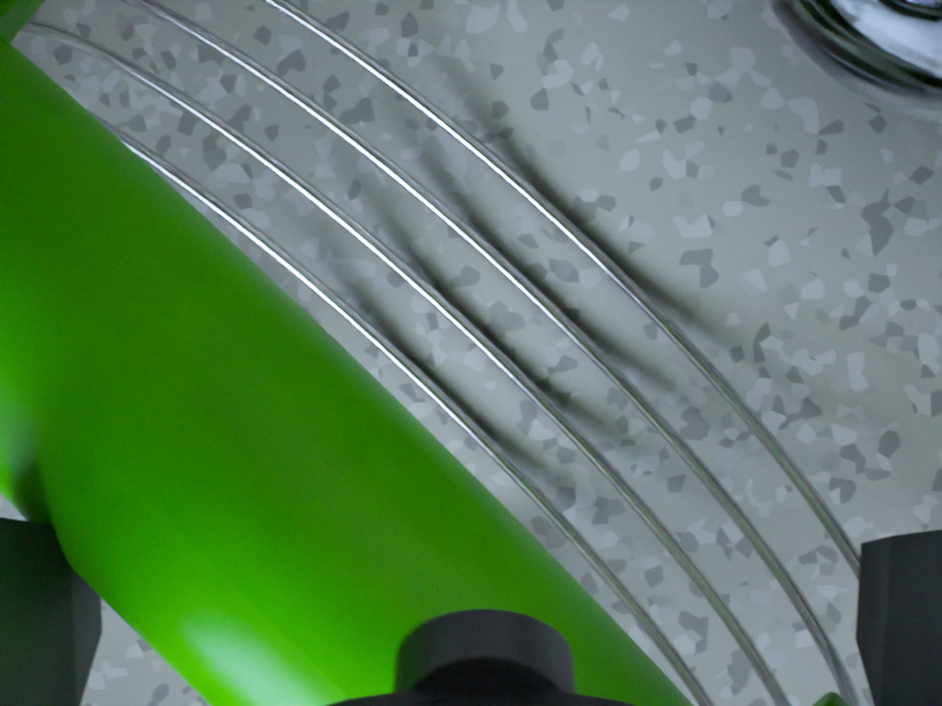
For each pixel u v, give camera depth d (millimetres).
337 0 275
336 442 190
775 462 270
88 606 208
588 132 269
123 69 260
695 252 268
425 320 278
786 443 269
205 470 187
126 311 189
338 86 276
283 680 187
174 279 192
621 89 268
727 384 265
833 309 265
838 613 270
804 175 264
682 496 273
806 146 263
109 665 296
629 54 267
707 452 272
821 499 257
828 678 272
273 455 188
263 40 278
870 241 263
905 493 266
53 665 195
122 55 283
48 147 195
